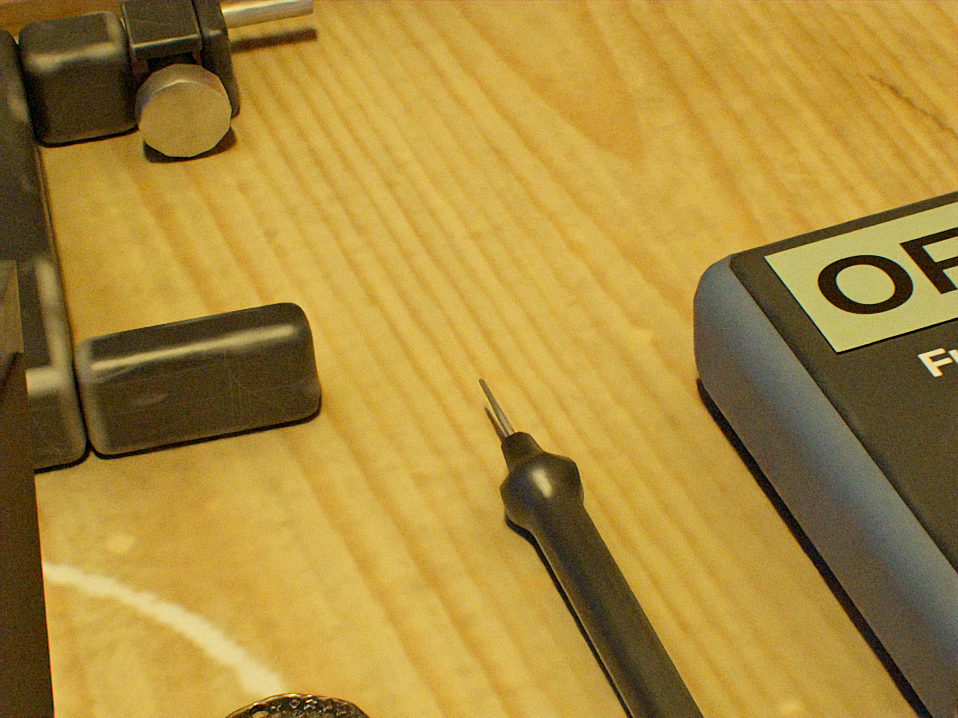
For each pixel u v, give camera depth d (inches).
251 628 17.90
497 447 19.10
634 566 18.13
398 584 18.13
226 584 18.23
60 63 21.66
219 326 18.93
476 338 20.02
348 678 17.51
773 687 17.24
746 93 22.19
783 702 17.13
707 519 18.43
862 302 18.07
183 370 18.82
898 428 17.17
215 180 21.71
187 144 21.79
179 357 18.79
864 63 22.41
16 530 4.54
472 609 17.91
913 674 16.70
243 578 18.26
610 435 19.13
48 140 22.09
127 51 21.82
